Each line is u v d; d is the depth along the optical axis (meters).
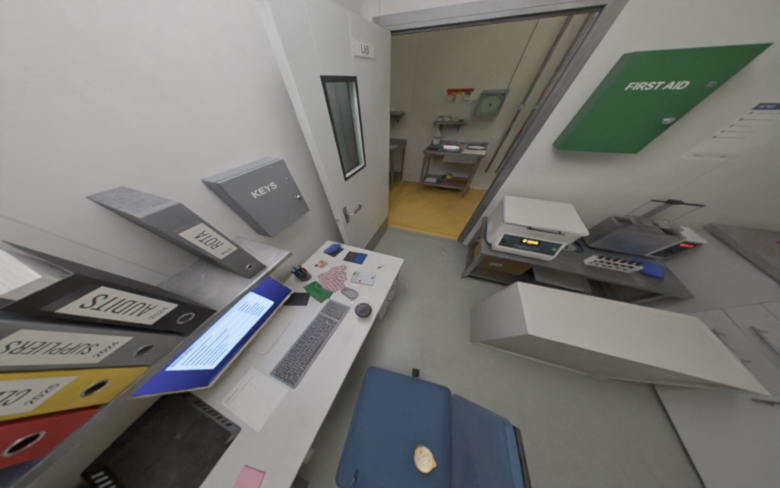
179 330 0.453
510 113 2.344
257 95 0.670
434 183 3.049
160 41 0.443
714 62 0.689
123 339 0.364
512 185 1.459
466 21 0.881
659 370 0.788
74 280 0.287
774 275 0.897
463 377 1.236
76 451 0.572
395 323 1.525
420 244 2.252
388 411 0.833
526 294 0.970
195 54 0.501
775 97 0.773
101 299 0.319
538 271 1.715
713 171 1.014
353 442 0.759
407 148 3.190
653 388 1.163
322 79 0.668
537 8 0.790
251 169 0.671
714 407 0.917
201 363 0.607
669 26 0.726
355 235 1.485
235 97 0.613
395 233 2.430
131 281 0.468
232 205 0.695
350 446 0.753
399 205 2.975
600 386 1.179
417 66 2.279
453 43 2.024
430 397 0.862
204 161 0.600
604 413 1.085
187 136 0.544
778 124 0.822
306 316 0.943
